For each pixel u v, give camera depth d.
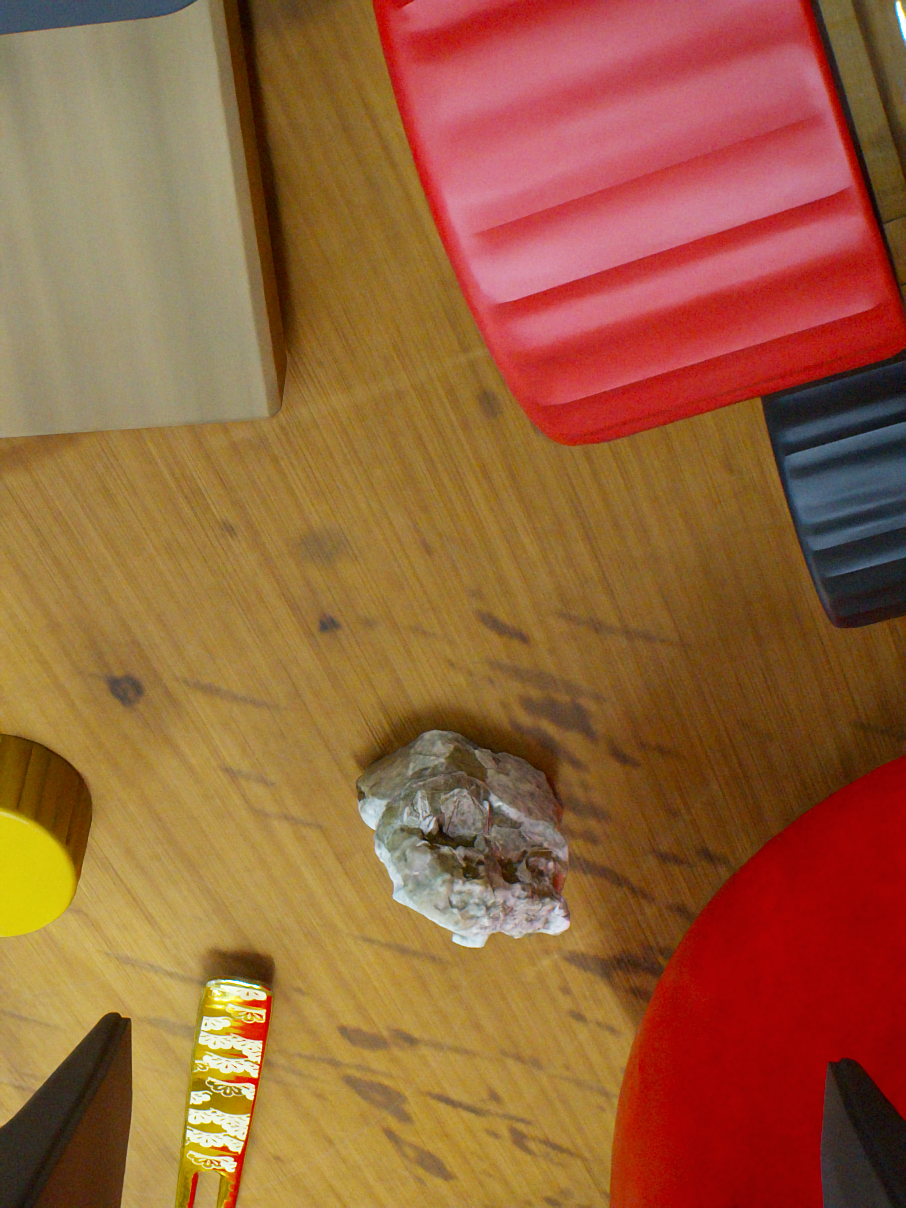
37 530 0.312
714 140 0.087
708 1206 0.260
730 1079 0.266
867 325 0.094
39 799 0.332
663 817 0.330
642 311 0.092
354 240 0.273
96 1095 0.213
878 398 0.215
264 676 0.323
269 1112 0.392
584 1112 0.378
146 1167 0.408
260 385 0.272
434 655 0.316
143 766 0.340
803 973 0.263
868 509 0.215
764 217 0.088
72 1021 0.383
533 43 0.088
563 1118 0.380
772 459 0.285
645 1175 0.279
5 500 0.309
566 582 0.304
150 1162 0.407
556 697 0.318
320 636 0.317
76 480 0.305
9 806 0.328
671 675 0.312
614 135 0.088
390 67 0.091
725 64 0.086
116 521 0.309
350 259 0.275
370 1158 0.396
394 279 0.276
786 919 0.273
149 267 0.263
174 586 0.315
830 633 0.302
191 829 0.347
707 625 0.305
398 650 0.316
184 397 0.275
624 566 0.300
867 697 0.309
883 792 0.280
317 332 0.283
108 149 0.254
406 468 0.295
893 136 0.254
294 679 0.323
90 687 0.330
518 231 0.091
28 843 0.330
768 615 0.302
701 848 0.333
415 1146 0.392
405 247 0.273
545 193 0.090
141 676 0.327
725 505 0.291
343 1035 0.375
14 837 0.330
